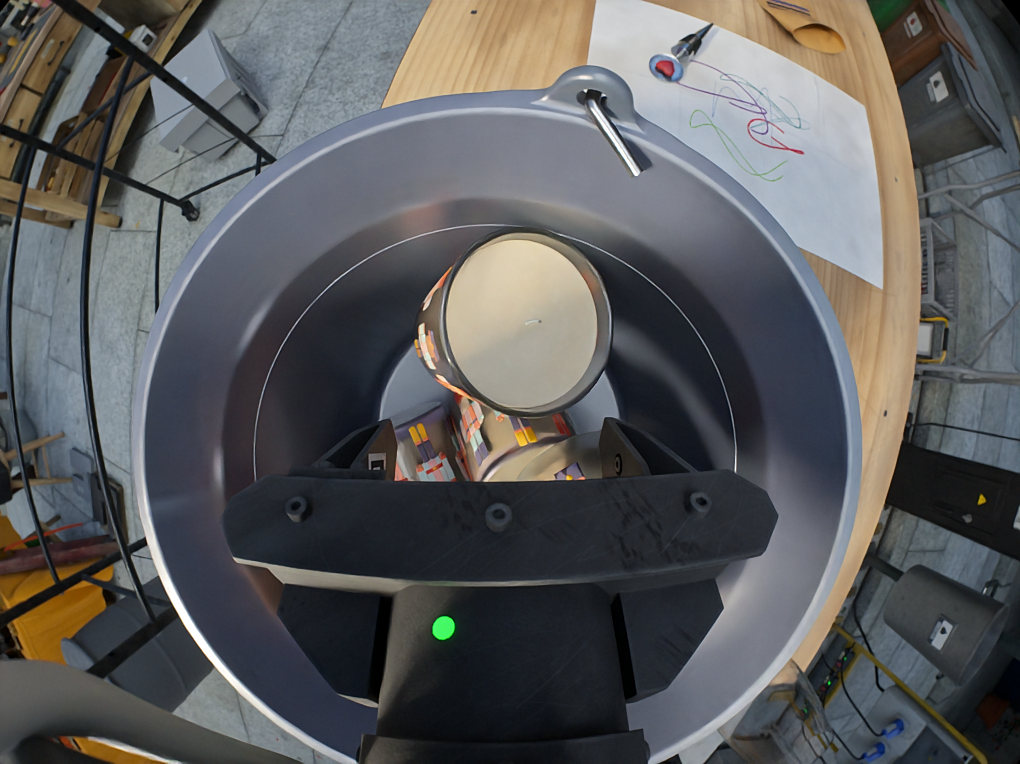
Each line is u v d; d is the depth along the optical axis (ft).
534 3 0.994
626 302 0.694
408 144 0.375
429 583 0.187
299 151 0.347
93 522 4.028
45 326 3.931
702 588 0.271
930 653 1.809
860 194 1.028
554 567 0.191
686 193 0.374
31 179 3.638
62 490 4.195
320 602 0.261
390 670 0.213
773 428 0.479
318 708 0.467
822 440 0.405
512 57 1.022
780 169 1.035
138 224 3.784
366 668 0.224
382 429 0.425
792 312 0.384
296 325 0.580
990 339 2.282
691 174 0.349
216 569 0.473
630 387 1.005
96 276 3.852
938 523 2.516
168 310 0.363
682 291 0.518
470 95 0.340
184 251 3.819
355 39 3.555
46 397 4.046
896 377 1.090
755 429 0.520
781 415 0.461
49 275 3.849
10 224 3.698
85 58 3.347
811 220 1.048
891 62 2.738
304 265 0.478
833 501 0.391
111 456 4.088
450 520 0.214
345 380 0.876
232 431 0.530
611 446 0.432
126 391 3.993
